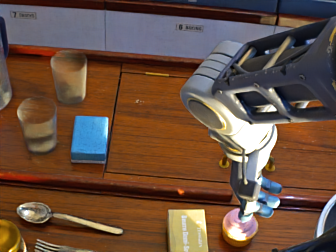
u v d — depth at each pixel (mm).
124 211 1067
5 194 1072
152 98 1264
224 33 2165
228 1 2089
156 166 1142
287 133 1223
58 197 1077
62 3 2095
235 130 587
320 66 403
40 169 1117
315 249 410
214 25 2141
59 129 1188
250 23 2124
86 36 2210
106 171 1126
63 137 1175
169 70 1327
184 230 1002
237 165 687
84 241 1019
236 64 543
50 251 993
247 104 551
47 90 1260
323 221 867
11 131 1176
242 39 2180
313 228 1067
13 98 1237
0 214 1042
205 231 1003
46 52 1320
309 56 418
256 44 549
